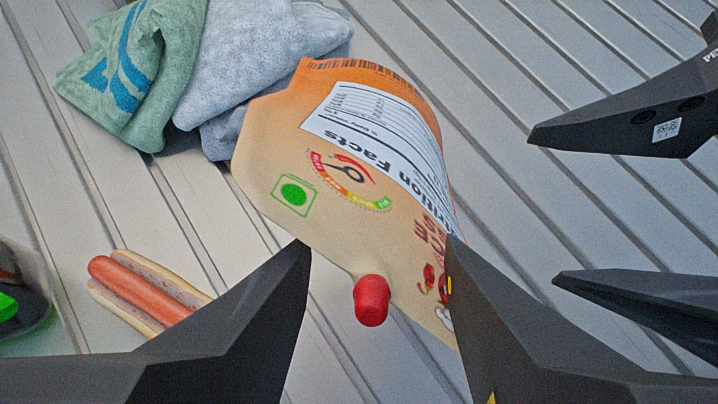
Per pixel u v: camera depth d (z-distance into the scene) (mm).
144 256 374
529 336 77
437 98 463
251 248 381
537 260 386
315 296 364
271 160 118
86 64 443
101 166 410
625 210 411
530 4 530
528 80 477
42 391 50
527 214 406
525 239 394
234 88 386
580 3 534
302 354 344
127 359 60
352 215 116
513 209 407
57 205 391
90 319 349
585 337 76
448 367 344
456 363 346
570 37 508
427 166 172
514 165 429
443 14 517
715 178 431
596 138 167
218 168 415
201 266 372
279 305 98
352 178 129
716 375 349
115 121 388
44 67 459
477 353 97
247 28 382
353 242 112
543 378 67
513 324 80
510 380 80
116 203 394
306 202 111
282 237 386
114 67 413
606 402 52
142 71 370
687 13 534
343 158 136
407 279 116
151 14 348
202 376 67
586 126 159
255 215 407
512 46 498
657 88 154
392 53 493
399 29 503
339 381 336
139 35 353
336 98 183
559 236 406
